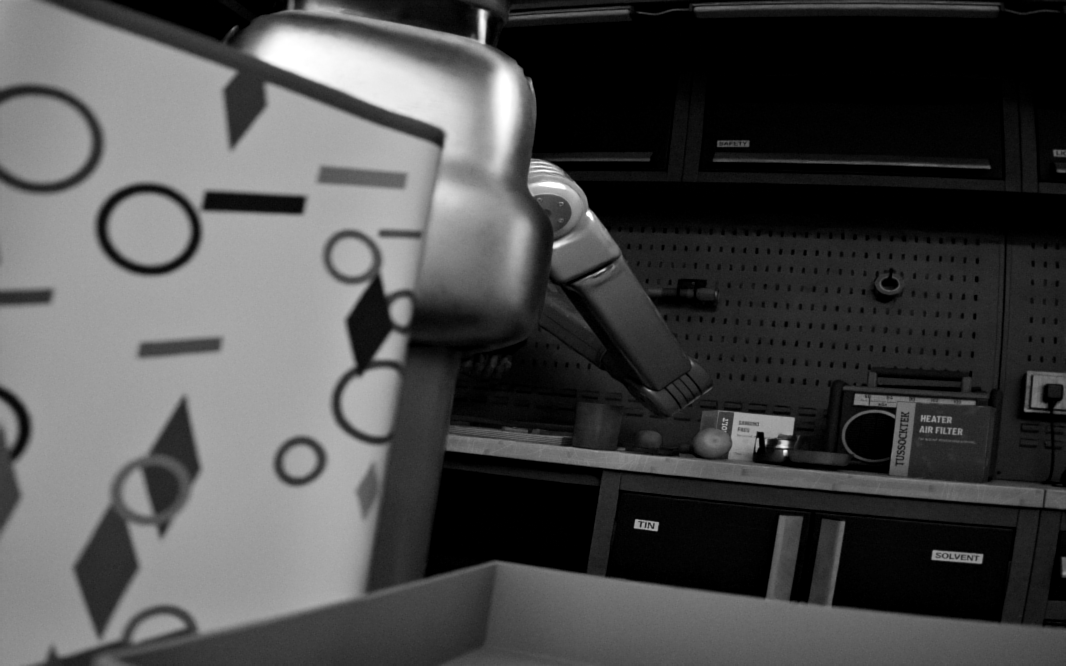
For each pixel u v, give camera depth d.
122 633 0.276
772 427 1.641
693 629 0.382
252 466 0.316
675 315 1.973
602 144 1.901
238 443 0.312
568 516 2.029
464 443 1.509
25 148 0.250
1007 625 0.335
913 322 1.798
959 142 1.647
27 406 0.255
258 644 0.253
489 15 0.934
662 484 1.398
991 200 1.674
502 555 2.062
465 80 0.840
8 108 0.244
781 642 0.368
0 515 0.247
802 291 1.967
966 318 1.761
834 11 1.470
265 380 0.320
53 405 0.261
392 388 0.363
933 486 1.249
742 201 1.927
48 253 0.259
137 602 0.281
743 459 1.628
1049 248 1.726
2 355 0.249
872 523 1.280
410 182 0.368
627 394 1.975
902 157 1.668
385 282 0.360
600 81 1.932
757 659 0.370
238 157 0.308
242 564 0.312
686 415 1.916
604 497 1.424
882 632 0.353
